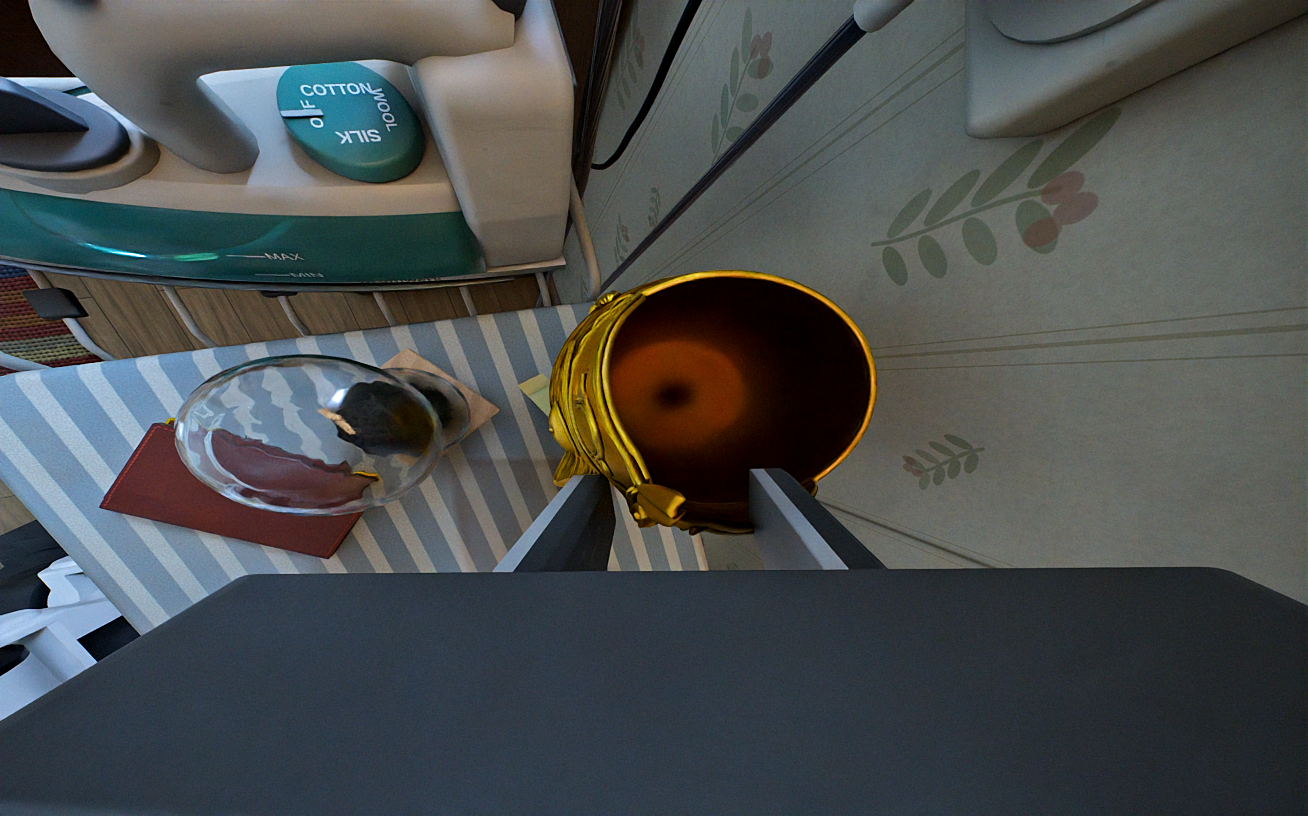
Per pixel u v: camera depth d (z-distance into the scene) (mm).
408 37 109
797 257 236
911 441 208
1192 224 106
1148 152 109
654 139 334
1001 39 104
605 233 521
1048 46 97
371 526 257
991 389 165
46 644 476
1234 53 93
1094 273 126
